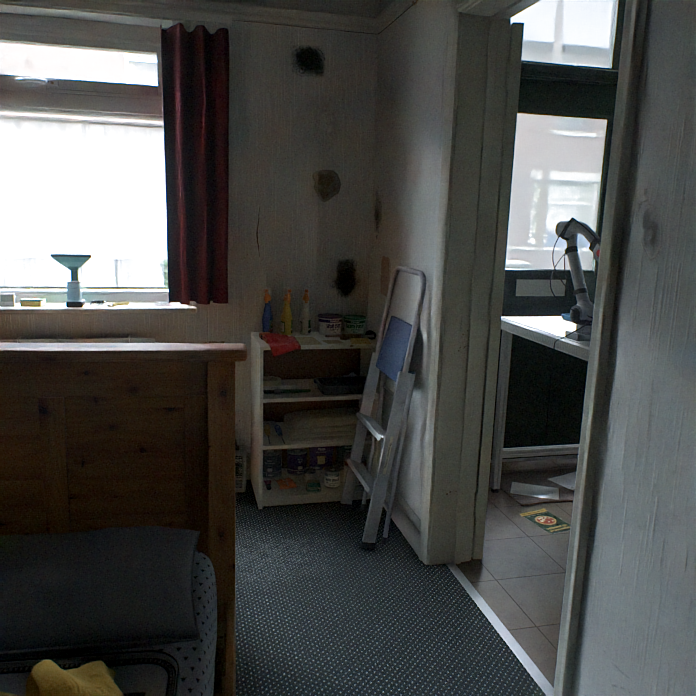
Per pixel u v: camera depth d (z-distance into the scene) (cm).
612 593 151.8
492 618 229.5
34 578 137.6
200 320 323.0
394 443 268.1
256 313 328.7
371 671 201.4
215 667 162.7
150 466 174.5
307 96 313.9
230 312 325.6
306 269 330.1
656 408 136.7
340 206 327.9
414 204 272.5
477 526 265.1
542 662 207.9
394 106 294.8
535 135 346.2
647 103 137.6
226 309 324.8
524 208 352.8
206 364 170.5
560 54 355.6
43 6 281.6
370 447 328.0
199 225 302.0
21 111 299.9
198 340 324.7
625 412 146.2
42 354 158.0
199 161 295.7
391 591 244.6
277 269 326.8
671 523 133.1
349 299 338.3
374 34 315.4
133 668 112.9
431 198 254.3
